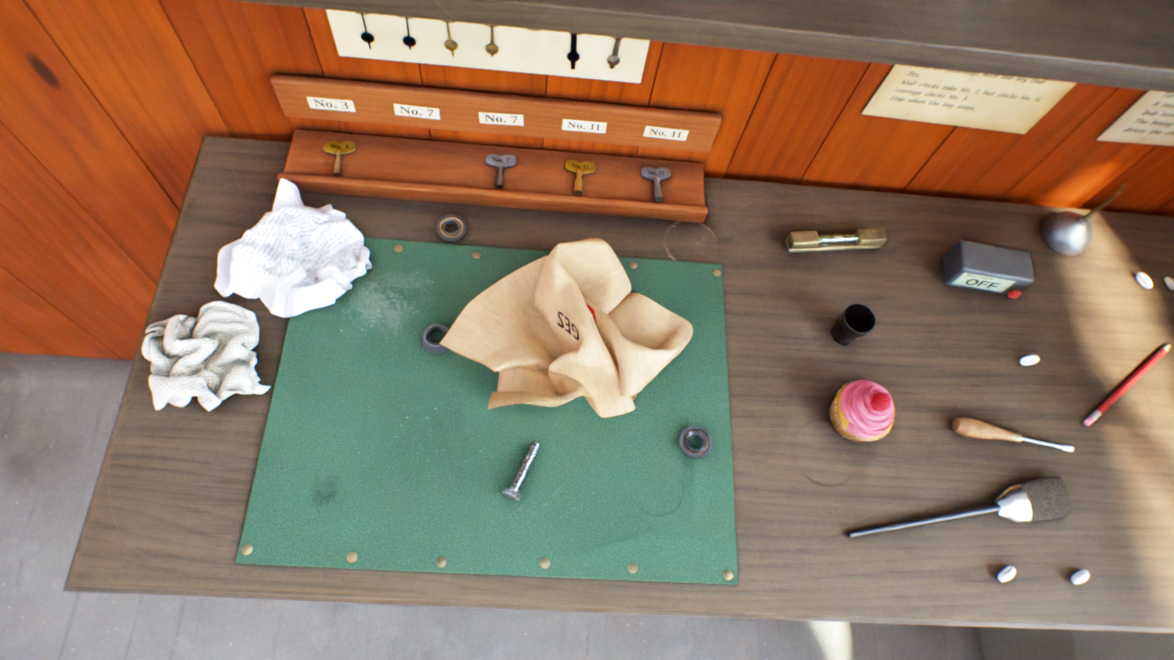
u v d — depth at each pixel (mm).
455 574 701
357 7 464
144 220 1085
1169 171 909
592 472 751
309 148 870
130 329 1464
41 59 790
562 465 751
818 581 730
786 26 472
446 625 1467
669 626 1506
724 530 740
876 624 1547
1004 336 869
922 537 759
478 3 459
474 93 810
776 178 946
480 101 810
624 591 709
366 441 742
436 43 750
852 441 795
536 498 735
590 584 709
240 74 804
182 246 815
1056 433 823
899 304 873
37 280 1278
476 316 767
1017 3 503
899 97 801
